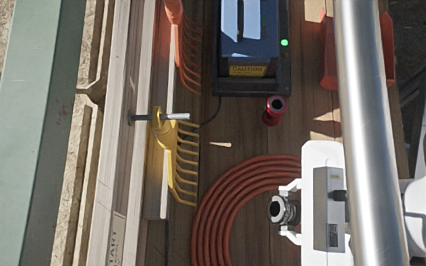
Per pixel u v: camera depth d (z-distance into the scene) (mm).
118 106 516
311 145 583
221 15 875
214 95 948
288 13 996
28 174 262
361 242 239
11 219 254
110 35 833
